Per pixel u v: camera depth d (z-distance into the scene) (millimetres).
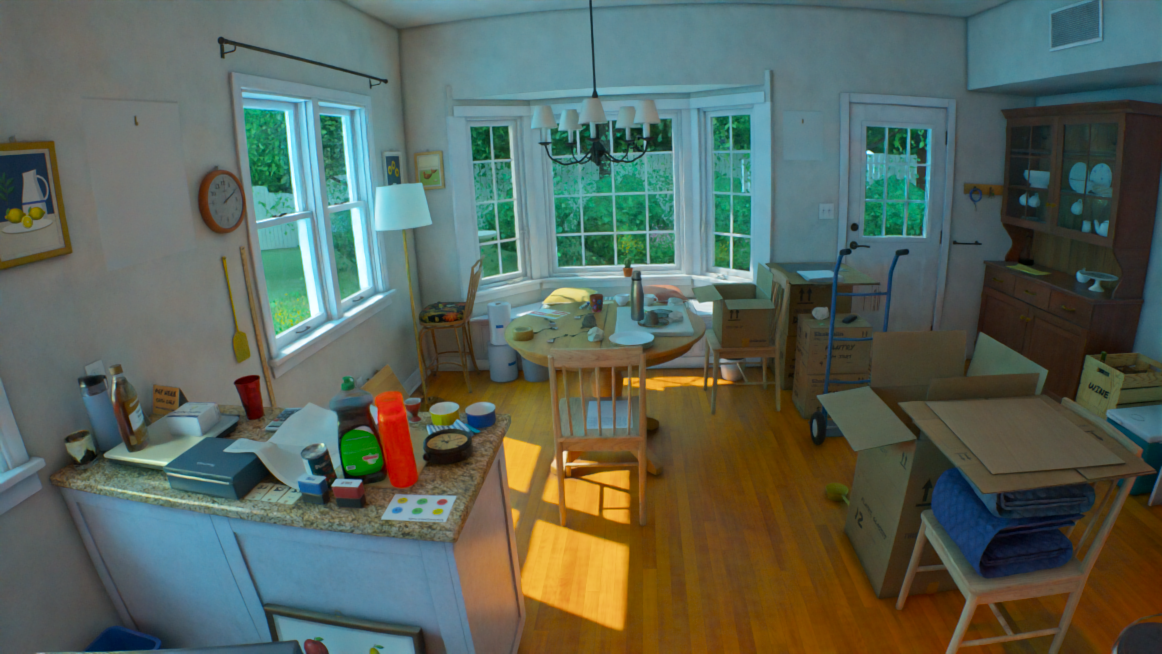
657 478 2873
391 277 3861
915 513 1747
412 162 4112
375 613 1251
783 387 3831
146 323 1692
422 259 4329
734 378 4044
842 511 2440
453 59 3859
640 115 2535
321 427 1586
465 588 1210
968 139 3631
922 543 1693
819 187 3877
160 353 1758
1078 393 2694
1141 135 2332
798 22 3547
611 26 3695
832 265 3865
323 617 1246
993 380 1578
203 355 1993
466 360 4080
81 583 1309
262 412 1661
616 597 2048
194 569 1299
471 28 3781
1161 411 2225
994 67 3140
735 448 3115
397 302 3962
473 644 1236
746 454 3040
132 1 1494
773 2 3482
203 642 1403
